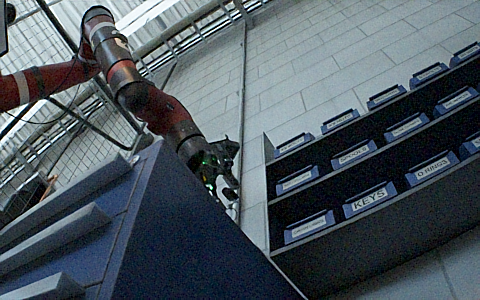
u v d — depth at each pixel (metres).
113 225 0.419
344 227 0.650
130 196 0.456
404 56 1.355
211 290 0.469
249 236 1.073
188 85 2.723
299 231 0.695
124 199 0.459
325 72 1.630
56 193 0.547
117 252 0.365
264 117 1.617
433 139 0.724
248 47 2.632
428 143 0.730
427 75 0.830
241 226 1.130
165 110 0.872
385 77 1.319
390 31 1.591
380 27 1.684
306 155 0.927
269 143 1.092
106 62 0.858
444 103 0.725
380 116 0.866
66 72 1.041
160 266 0.401
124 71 0.823
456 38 1.234
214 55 3.008
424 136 0.721
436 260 0.669
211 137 1.764
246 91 1.973
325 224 0.672
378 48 1.527
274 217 0.821
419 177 0.622
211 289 0.470
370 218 0.639
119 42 0.898
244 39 2.798
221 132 1.745
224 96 2.101
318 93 1.514
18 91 0.914
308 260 0.697
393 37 1.529
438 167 0.611
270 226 0.771
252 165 1.369
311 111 1.433
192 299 0.421
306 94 1.566
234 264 0.563
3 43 0.989
